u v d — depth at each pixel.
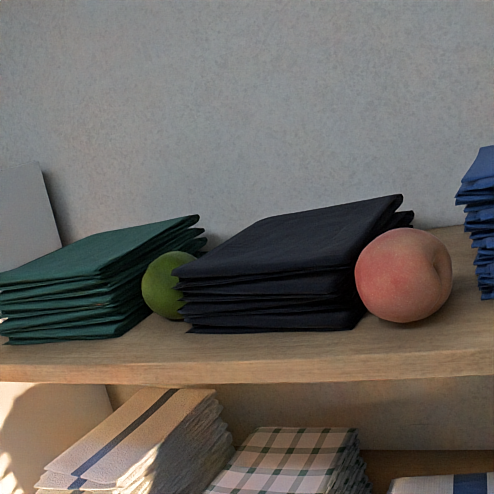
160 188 0.835
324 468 0.622
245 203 0.787
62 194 0.908
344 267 0.462
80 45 0.851
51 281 0.588
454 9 0.655
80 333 0.578
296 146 0.748
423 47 0.673
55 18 0.862
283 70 0.739
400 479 0.644
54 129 0.894
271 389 0.818
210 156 0.796
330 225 0.586
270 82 0.748
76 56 0.857
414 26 0.673
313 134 0.737
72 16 0.850
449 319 0.437
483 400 0.708
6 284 0.621
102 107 0.852
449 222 0.692
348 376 0.419
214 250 0.585
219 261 0.531
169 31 0.791
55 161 0.903
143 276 0.570
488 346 0.381
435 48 0.668
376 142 0.709
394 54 0.686
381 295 0.419
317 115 0.731
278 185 0.765
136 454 0.658
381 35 0.688
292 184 0.758
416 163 0.695
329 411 0.789
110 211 0.876
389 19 0.682
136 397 0.811
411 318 0.424
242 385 0.835
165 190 0.832
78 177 0.890
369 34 0.693
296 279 0.484
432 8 0.663
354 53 0.703
